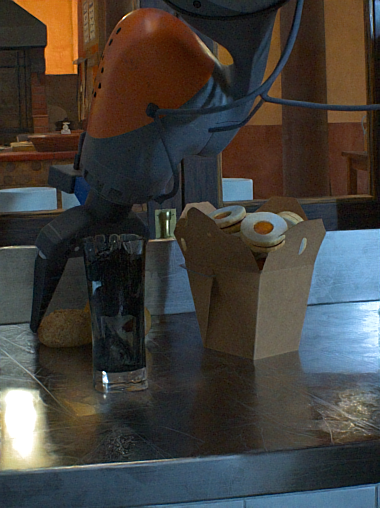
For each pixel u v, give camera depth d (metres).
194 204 1.308
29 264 1.439
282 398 1.053
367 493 1.603
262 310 1.194
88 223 1.225
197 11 1.019
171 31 1.117
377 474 0.916
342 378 1.116
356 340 1.283
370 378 1.111
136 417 1.007
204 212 1.313
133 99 1.123
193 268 1.256
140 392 1.092
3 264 1.434
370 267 1.513
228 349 1.246
